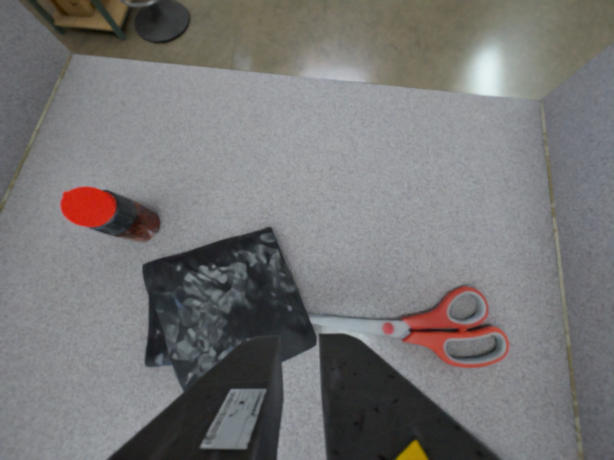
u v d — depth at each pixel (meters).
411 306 0.265
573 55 1.468
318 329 0.260
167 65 0.348
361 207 0.293
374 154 0.310
